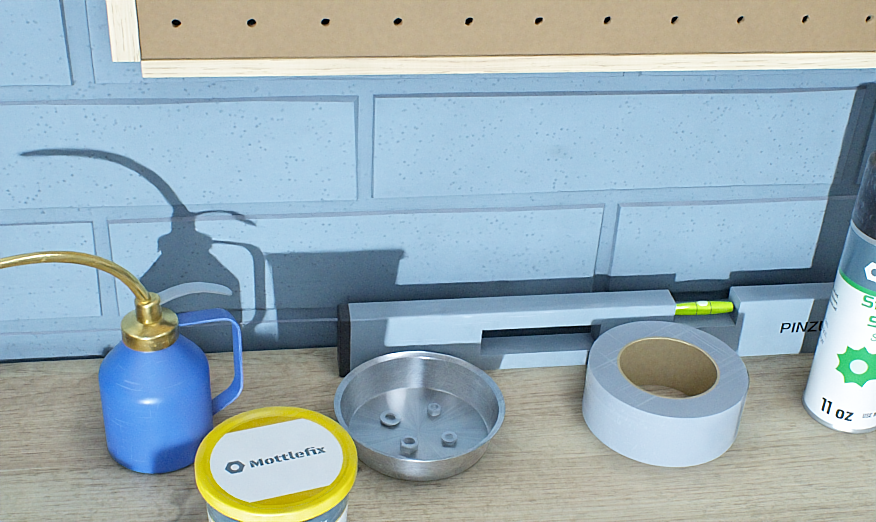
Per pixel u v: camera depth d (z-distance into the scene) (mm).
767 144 980
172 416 851
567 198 983
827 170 1004
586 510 871
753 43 901
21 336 971
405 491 877
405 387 974
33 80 856
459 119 925
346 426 890
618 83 933
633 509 874
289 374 984
